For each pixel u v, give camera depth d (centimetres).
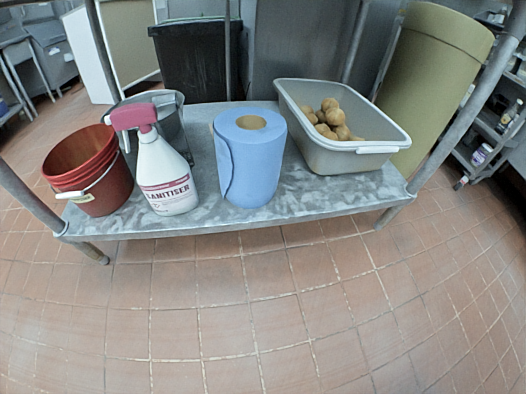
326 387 36.8
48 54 119.1
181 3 96.1
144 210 43.3
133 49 116.5
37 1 15.6
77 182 29.7
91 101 143.0
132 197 45.4
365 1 52.3
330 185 53.8
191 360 39.9
